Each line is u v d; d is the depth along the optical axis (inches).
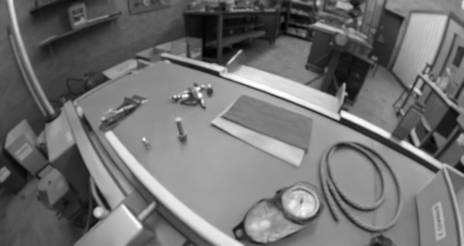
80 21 37.64
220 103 15.54
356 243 5.54
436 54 52.57
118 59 63.93
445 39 39.84
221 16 73.92
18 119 28.78
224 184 9.18
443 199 3.27
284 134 12.16
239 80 19.62
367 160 10.08
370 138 12.73
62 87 44.53
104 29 51.34
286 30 199.88
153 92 16.98
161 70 21.66
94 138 14.41
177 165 10.08
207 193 8.69
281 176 9.59
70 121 12.06
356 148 10.90
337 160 10.35
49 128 11.09
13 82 24.00
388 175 8.65
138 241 4.47
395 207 6.47
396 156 9.99
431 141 35.26
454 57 35.42
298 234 6.67
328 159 10.16
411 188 7.14
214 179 9.43
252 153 11.04
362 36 53.47
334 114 14.97
